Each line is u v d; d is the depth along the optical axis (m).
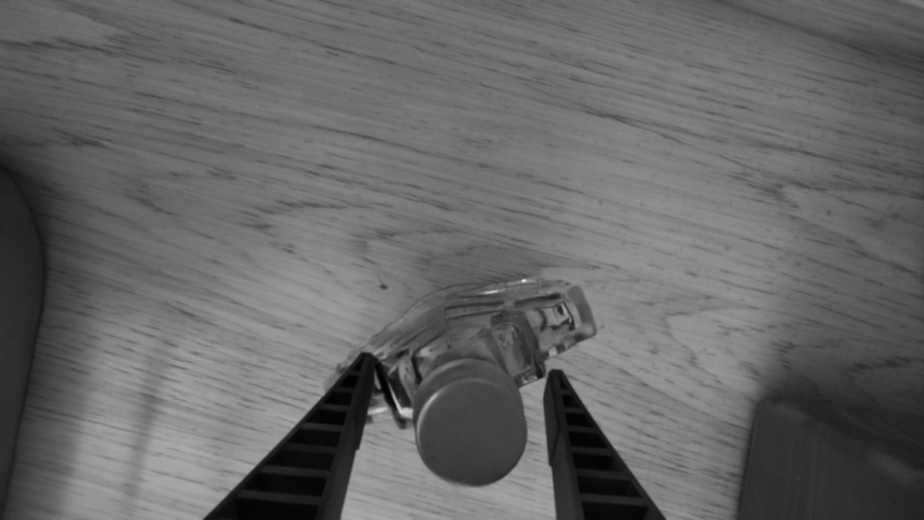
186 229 0.296
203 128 0.294
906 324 0.314
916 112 0.308
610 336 0.308
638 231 0.306
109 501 0.302
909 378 0.316
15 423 0.290
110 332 0.297
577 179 0.303
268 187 0.296
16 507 0.300
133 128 0.292
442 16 0.296
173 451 0.302
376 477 0.307
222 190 0.296
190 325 0.299
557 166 0.302
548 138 0.301
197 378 0.300
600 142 0.302
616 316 0.308
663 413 0.311
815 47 0.304
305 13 0.293
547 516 0.312
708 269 0.308
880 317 0.314
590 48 0.300
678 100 0.303
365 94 0.296
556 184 0.303
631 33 0.300
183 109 0.293
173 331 0.298
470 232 0.302
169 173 0.294
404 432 0.306
